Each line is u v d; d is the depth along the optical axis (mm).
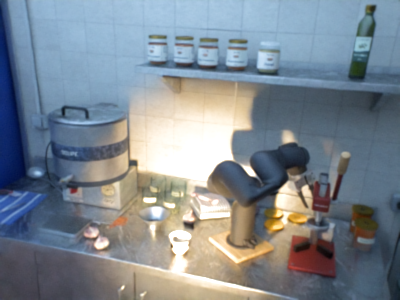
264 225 1823
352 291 1436
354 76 1581
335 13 1627
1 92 2138
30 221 1810
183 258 1578
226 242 1658
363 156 1791
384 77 1572
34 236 1698
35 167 2255
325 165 1854
